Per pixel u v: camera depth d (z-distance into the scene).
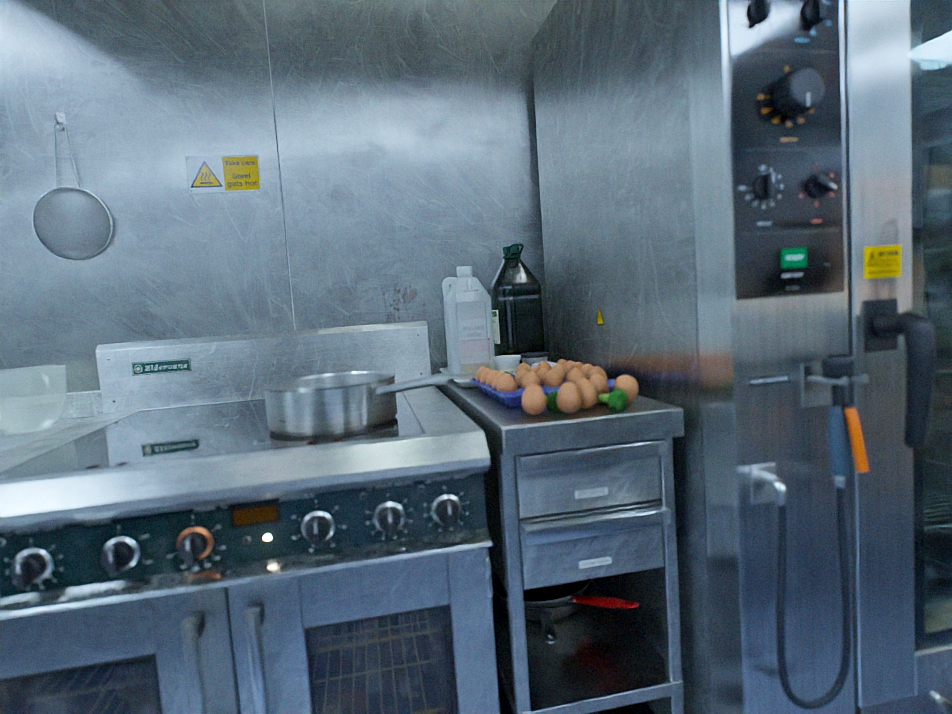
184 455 0.998
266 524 0.973
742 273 0.901
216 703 0.969
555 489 1.036
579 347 1.550
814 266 0.924
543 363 1.421
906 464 0.983
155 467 0.927
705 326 0.976
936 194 1.241
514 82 1.833
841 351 0.949
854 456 0.876
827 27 0.900
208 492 0.904
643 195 1.145
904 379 0.971
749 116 0.885
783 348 0.928
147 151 1.646
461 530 1.039
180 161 1.664
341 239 1.764
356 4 1.727
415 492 1.018
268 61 1.691
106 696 1.264
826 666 0.985
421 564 1.021
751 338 0.916
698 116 0.946
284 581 0.977
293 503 0.979
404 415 1.233
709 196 0.935
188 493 0.899
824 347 0.942
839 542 0.922
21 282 1.607
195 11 1.645
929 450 1.457
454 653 1.046
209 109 1.669
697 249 0.980
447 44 1.785
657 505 1.066
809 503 0.957
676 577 1.092
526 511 1.028
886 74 0.925
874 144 0.929
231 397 1.646
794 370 0.935
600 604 1.239
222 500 0.919
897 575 0.995
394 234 1.793
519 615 1.036
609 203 1.298
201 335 1.706
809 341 0.936
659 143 1.070
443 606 1.036
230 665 0.969
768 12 0.856
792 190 0.908
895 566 0.993
